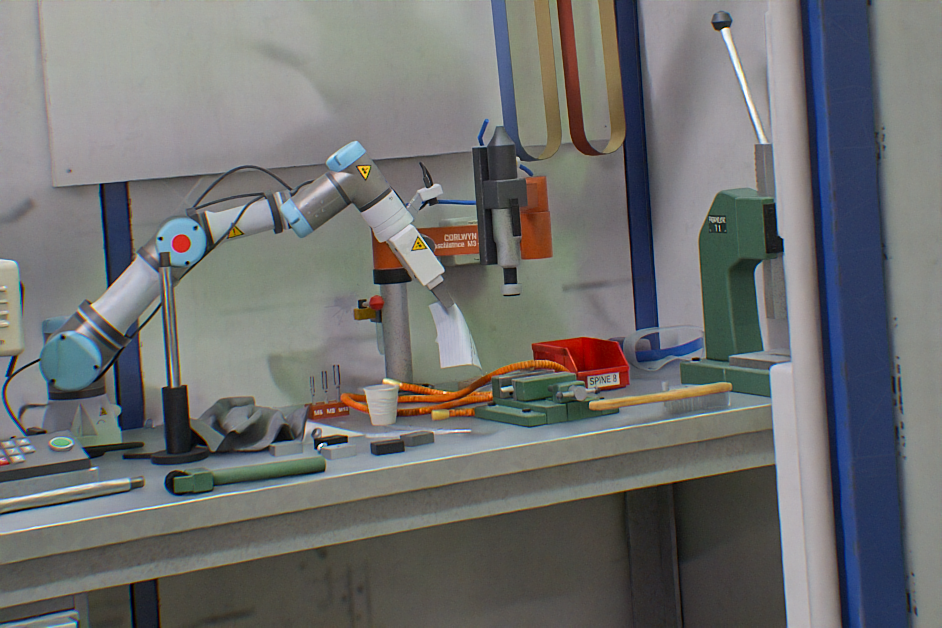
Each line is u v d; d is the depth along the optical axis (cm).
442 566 401.6
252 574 382.8
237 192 381.1
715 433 341.3
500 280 407.4
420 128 396.8
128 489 308.1
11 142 361.3
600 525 418.6
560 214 413.9
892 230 143.2
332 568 390.5
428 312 399.9
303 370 387.5
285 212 344.0
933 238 144.9
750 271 368.8
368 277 393.8
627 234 421.5
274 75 382.4
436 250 379.5
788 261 141.2
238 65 379.0
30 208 362.9
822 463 141.5
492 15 401.6
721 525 411.5
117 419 370.7
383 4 392.9
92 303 368.2
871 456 142.1
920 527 144.4
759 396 354.8
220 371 379.6
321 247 389.1
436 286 348.8
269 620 384.5
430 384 386.0
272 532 306.3
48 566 290.5
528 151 410.3
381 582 395.4
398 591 397.1
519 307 409.5
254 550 305.0
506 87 399.4
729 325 367.2
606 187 419.0
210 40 376.5
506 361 408.1
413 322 398.3
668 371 392.8
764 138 369.7
